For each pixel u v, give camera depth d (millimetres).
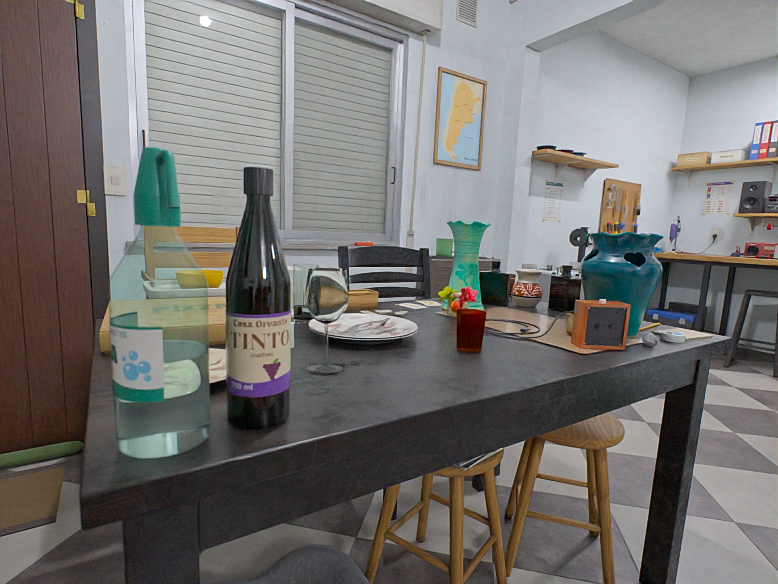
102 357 745
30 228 1672
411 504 1579
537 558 1339
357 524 1459
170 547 447
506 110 2895
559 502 1629
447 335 1016
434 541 1394
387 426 542
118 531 1378
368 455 577
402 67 2468
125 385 417
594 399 867
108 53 1723
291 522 1455
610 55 3467
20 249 1665
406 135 2535
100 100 1729
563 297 1392
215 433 491
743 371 3450
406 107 2507
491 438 711
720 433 2289
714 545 1431
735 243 3950
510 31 2838
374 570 1155
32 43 1598
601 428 1220
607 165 3277
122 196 1818
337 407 577
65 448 1781
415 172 2584
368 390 644
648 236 1014
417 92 2533
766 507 1653
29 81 1608
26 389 1738
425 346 908
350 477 567
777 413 2601
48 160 1671
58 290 1747
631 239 1028
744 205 3688
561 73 3184
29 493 1541
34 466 1717
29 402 1750
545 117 3160
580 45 3253
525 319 1240
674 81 4046
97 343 827
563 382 737
